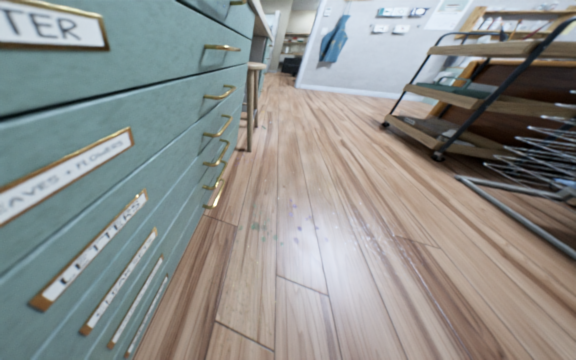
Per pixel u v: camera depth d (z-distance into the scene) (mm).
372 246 422
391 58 2026
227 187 577
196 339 270
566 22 519
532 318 317
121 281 152
